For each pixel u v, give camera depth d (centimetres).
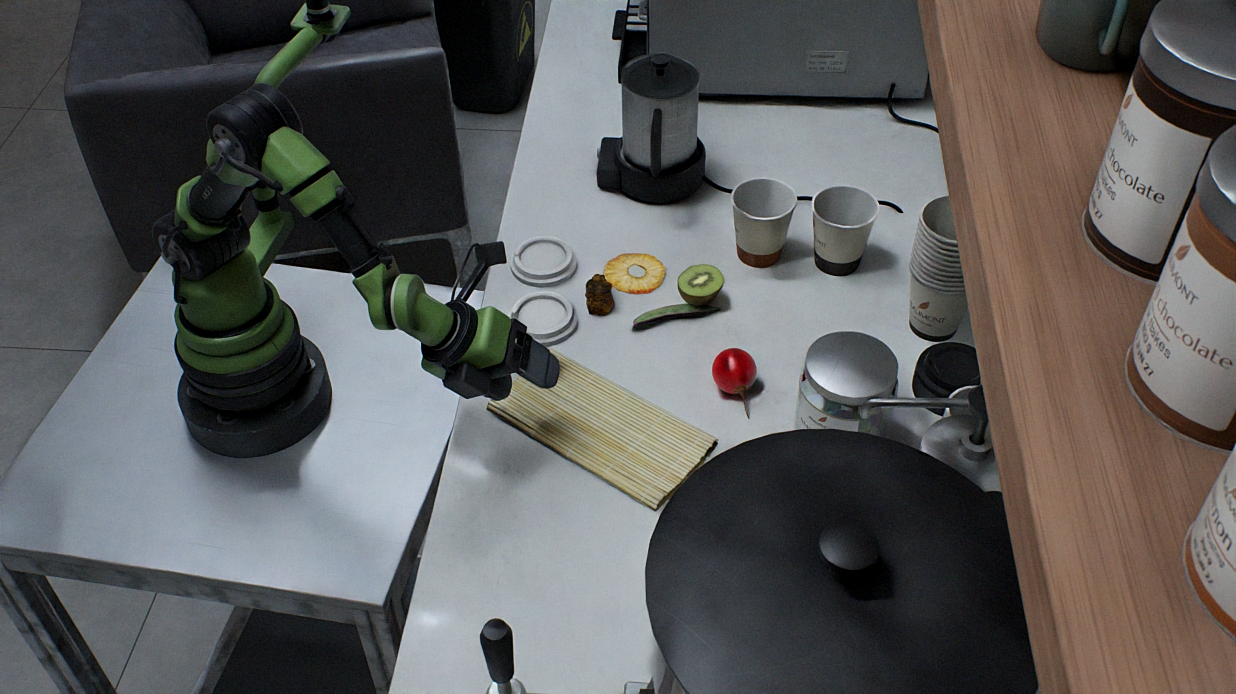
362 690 187.5
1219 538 48.4
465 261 121.6
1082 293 63.3
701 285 147.1
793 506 73.7
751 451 77.4
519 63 334.9
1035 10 82.8
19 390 267.4
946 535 72.3
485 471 131.9
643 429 134.6
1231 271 50.3
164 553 137.5
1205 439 55.7
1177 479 54.8
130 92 221.5
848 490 74.6
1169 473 55.0
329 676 189.3
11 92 348.0
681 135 157.8
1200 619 49.8
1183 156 58.6
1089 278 64.1
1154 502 53.9
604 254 156.9
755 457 76.9
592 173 169.1
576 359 143.6
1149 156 59.9
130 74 225.2
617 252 157.2
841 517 73.0
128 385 155.8
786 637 67.5
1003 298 63.2
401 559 136.3
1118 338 61.0
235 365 139.3
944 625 68.0
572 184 167.4
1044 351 60.4
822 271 153.7
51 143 330.9
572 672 114.8
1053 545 52.4
